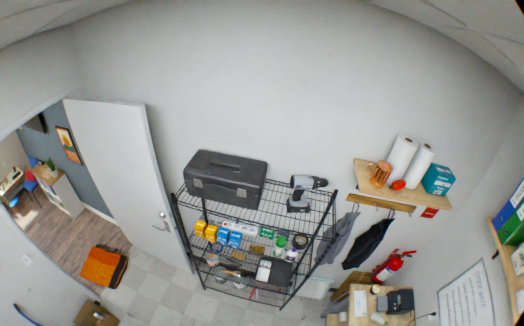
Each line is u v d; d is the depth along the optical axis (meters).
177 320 1.722
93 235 2.372
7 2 0.111
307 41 0.778
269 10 0.735
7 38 0.354
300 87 0.912
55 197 2.289
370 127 0.920
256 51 0.863
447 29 0.416
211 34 0.857
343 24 0.688
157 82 1.082
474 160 0.776
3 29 0.228
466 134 0.729
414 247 1.323
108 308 1.638
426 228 1.175
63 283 1.194
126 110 0.974
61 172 2.229
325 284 1.887
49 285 1.023
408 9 0.434
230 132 1.161
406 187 0.864
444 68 0.617
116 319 1.498
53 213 2.487
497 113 0.568
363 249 1.323
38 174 2.124
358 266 1.540
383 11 0.593
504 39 0.154
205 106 1.102
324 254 1.042
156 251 2.094
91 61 1.089
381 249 1.426
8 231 0.708
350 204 1.235
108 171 1.410
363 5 0.609
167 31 0.885
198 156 1.110
